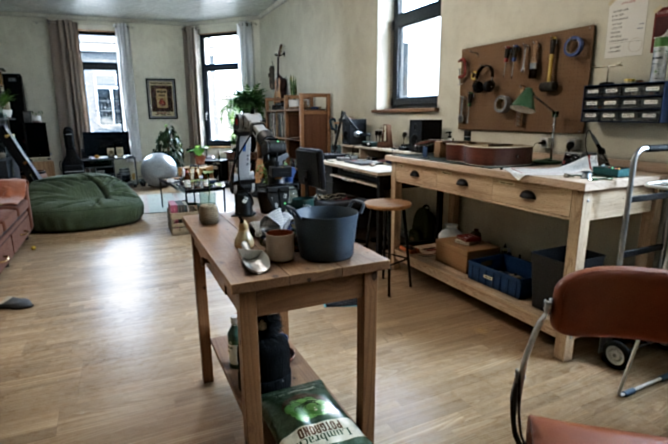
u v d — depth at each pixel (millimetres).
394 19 4605
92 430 1734
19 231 3947
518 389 970
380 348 2352
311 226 1263
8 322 2662
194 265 1920
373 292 1346
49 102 7817
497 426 1746
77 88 7801
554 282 2269
